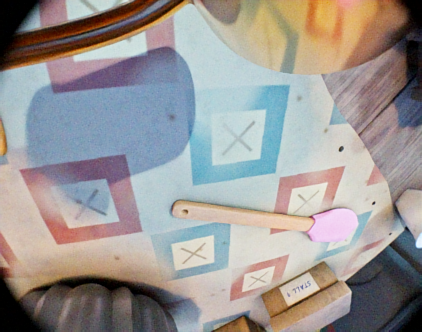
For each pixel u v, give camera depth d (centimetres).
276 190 25.0
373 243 39.6
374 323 73.8
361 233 36.0
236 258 29.4
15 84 13.3
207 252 27.1
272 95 19.1
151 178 20.0
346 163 26.0
